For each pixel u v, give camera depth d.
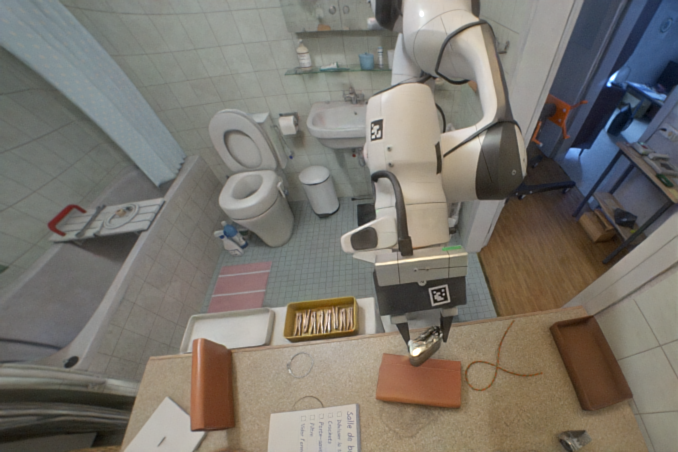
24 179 0.991
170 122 1.336
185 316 1.372
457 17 0.263
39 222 1.025
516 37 0.842
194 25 0.988
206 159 1.616
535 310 1.703
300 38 1.121
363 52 1.281
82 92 0.886
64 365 0.752
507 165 0.258
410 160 0.223
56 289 1.027
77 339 0.815
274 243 1.784
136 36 0.966
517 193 2.211
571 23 0.758
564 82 2.310
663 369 0.479
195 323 0.626
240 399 0.502
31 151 1.019
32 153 1.022
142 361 1.043
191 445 0.431
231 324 0.638
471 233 1.732
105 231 1.094
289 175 1.898
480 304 1.698
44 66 0.806
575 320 0.643
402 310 0.288
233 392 0.508
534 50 0.800
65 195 1.129
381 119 0.214
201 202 1.582
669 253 0.441
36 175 1.027
